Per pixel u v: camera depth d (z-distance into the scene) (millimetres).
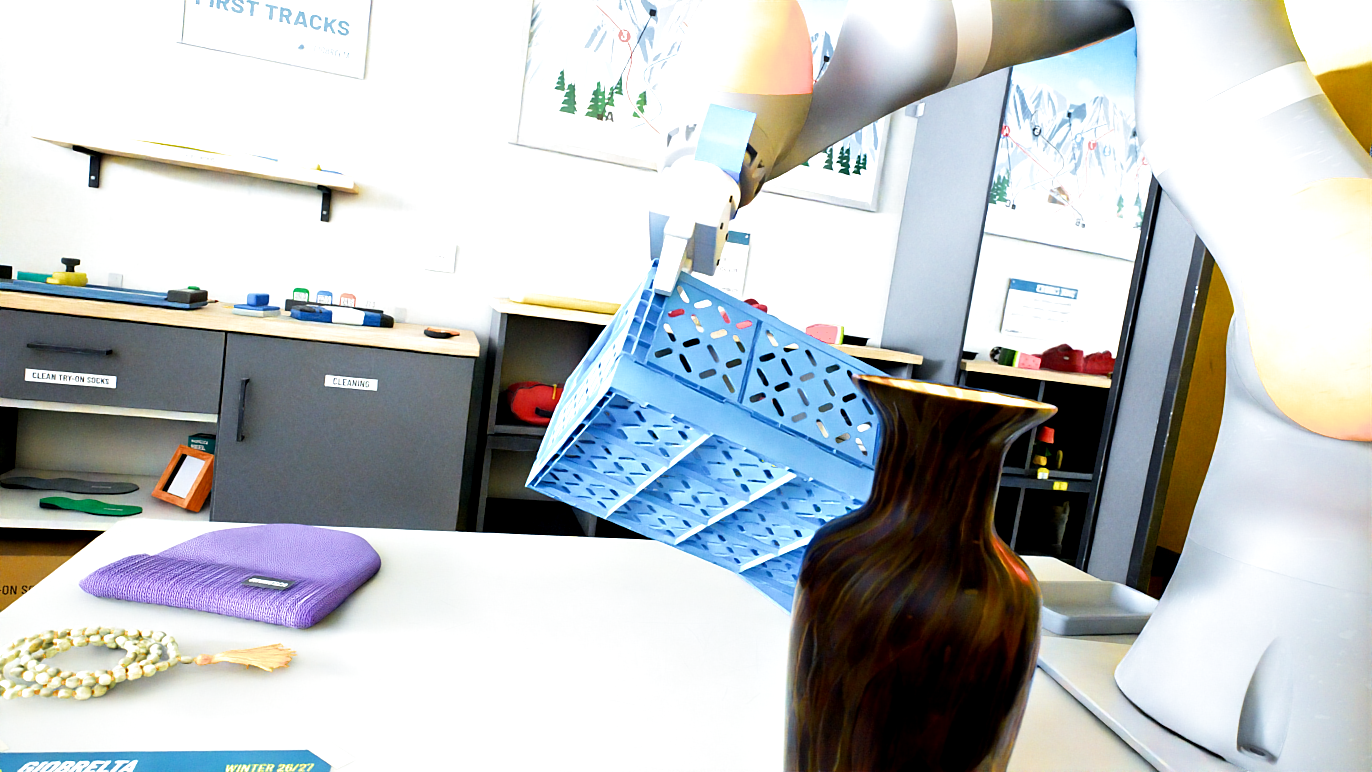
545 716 595
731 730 612
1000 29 693
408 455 1841
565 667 675
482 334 2296
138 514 1776
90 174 1957
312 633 673
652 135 2346
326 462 1791
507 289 2299
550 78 2240
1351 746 614
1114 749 667
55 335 1607
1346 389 602
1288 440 714
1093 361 1772
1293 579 646
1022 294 2010
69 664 576
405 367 1812
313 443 1778
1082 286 1825
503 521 2126
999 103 2198
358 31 2093
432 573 841
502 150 2241
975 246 2234
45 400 1617
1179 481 2781
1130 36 1767
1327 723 621
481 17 2177
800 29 691
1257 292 649
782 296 2551
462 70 2182
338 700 578
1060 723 700
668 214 618
